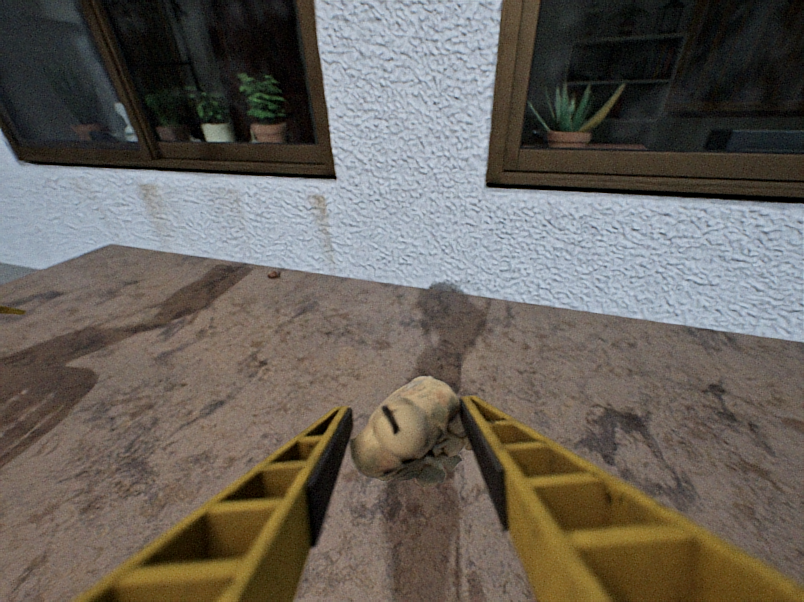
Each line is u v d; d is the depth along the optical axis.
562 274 0.974
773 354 0.593
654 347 0.618
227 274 0.911
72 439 0.488
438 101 0.841
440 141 0.888
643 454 0.444
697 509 0.386
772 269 0.809
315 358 0.619
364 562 0.352
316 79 0.911
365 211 1.063
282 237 1.222
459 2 0.730
